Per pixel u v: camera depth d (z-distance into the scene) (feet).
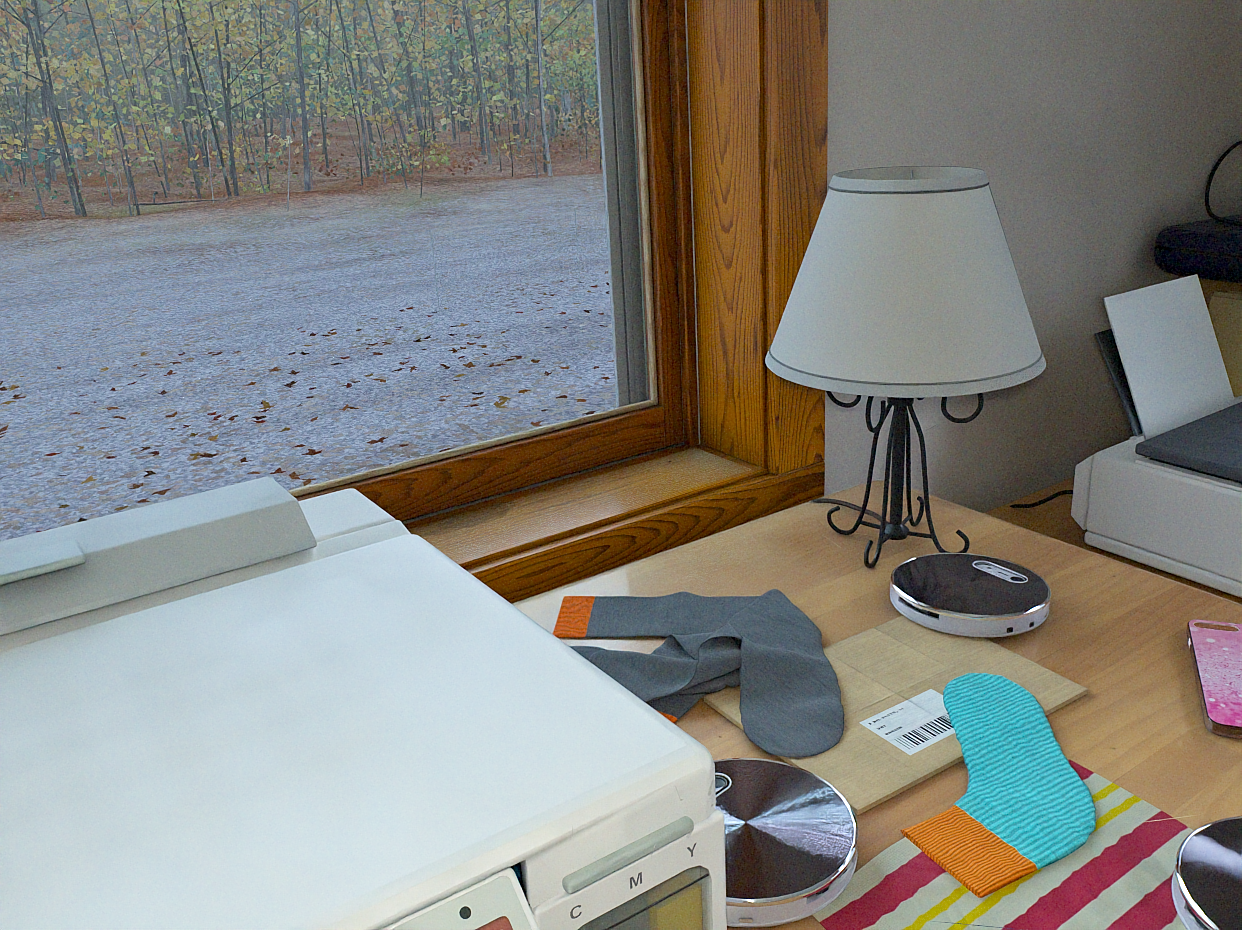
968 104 4.129
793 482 4.017
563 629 3.075
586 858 1.317
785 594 3.225
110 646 1.760
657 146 3.880
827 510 3.817
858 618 3.060
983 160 4.262
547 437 3.933
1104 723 2.510
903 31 3.838
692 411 4.223
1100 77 4.560
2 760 1.461
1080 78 4.484
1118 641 2.857
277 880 1.211
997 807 2.222
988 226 2.968
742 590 3.265
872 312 2.942
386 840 1.268
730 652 2.752
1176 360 4.442
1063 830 2.141
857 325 2.964
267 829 1.297
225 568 2.022
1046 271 4.686
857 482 4.321
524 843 1.268
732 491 3.853
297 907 1.168
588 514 3.661
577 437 4.008
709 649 2.778
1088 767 2.358
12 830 1.316
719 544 3.592
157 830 1.305
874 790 2.305
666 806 1.375
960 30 4.002
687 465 4.066
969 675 2.690
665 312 4.093
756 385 3.906
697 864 1.439
